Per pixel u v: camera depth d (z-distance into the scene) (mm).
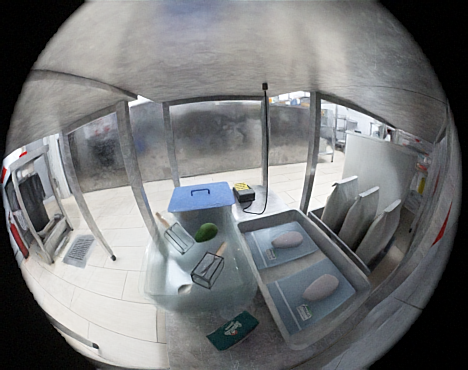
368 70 143
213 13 88
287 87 502
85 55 63
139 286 491
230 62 265
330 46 127
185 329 235
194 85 450
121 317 296
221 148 1745
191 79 371
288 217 653
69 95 113
